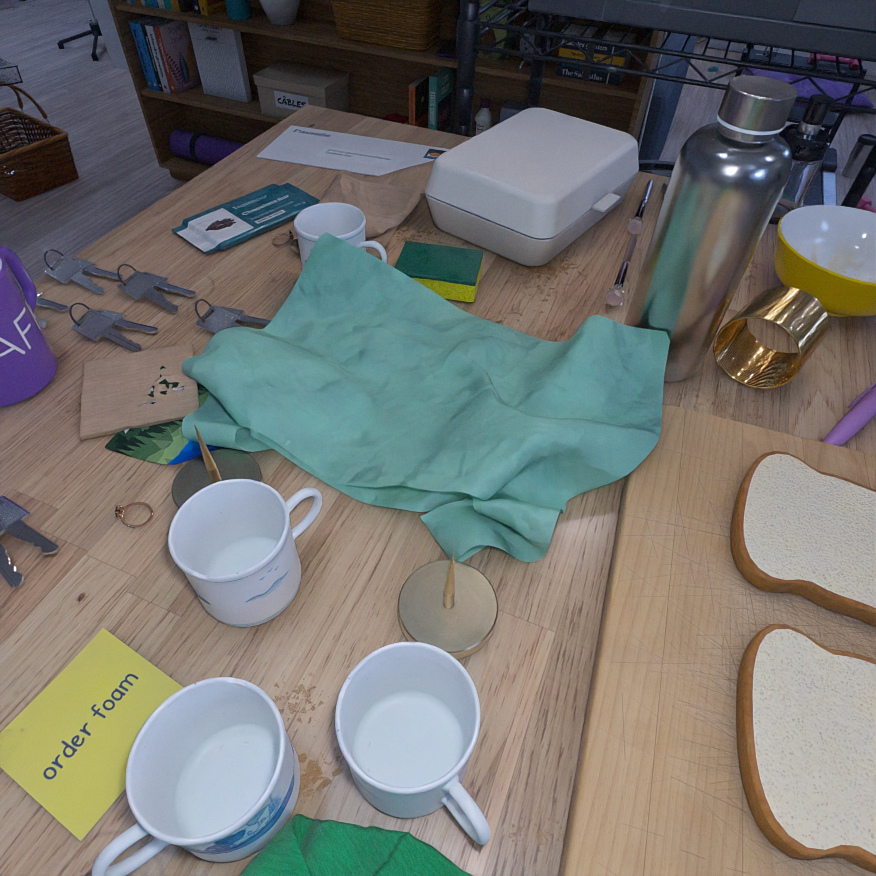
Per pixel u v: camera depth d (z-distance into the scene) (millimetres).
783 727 299
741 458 433
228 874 282
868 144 2730
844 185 2800
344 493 429
